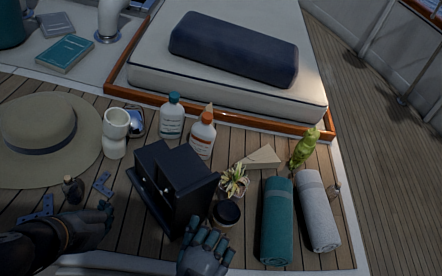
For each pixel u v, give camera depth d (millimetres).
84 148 675
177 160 564
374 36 3094
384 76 3083
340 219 837
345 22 3376
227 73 997
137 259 542
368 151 2066
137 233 585
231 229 694
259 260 652
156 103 908
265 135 1006
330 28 3542
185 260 398
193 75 934
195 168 568
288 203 736
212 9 1320
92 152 682
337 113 2289
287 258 612
